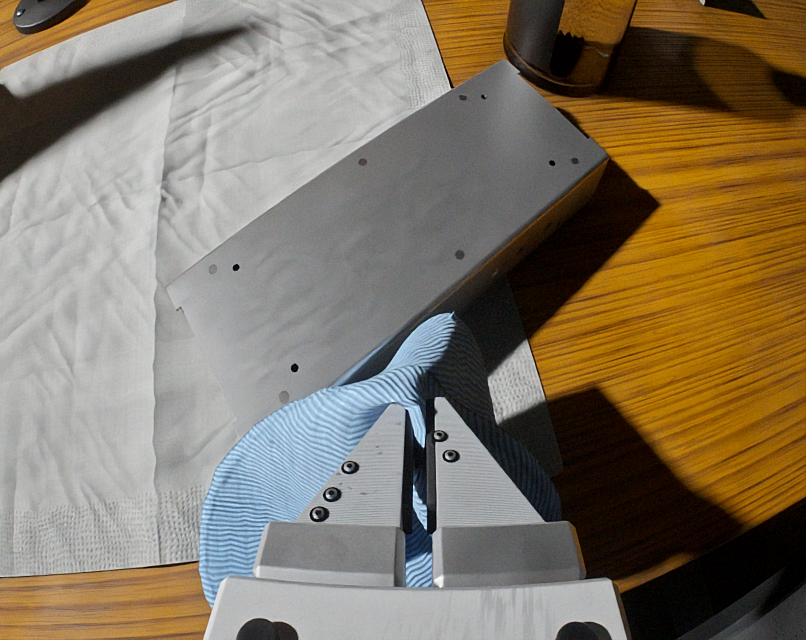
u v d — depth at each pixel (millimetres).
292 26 322
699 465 198
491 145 231
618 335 225
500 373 218
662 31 328
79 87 309
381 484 95
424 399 116
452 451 101
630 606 744
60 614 174
